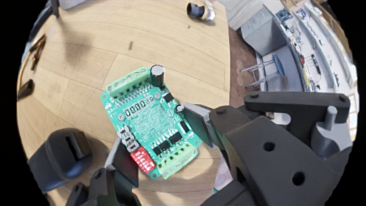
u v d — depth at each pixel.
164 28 0.111
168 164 0.061
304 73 0.499
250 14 1.220
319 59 0.500
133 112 0.066
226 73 0.135
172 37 0.113
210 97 0.116
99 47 0.076
